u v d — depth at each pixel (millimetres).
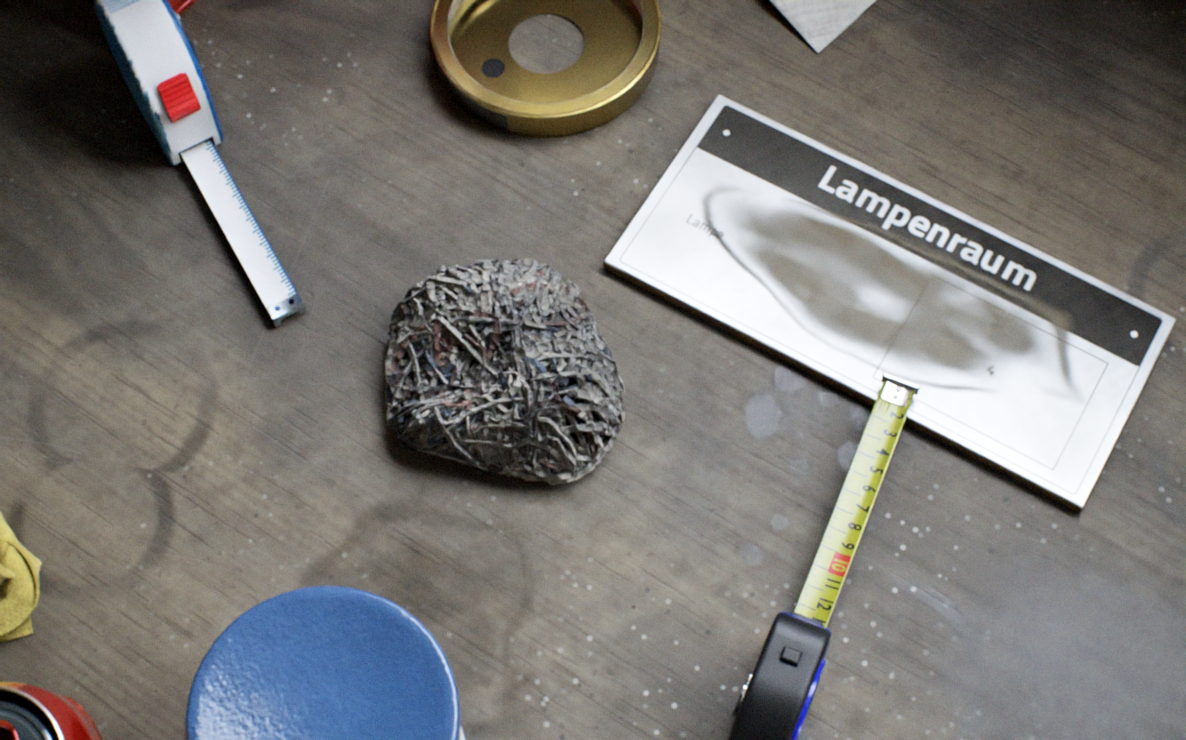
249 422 696
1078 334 702
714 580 666
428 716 575
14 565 652
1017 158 745
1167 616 656
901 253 718
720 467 686
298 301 711
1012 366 696
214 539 675
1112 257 723
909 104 757
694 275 715
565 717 644
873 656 652
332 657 584
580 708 645
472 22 776
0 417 699
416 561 671
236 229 728
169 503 682
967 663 650
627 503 680
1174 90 759
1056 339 701
